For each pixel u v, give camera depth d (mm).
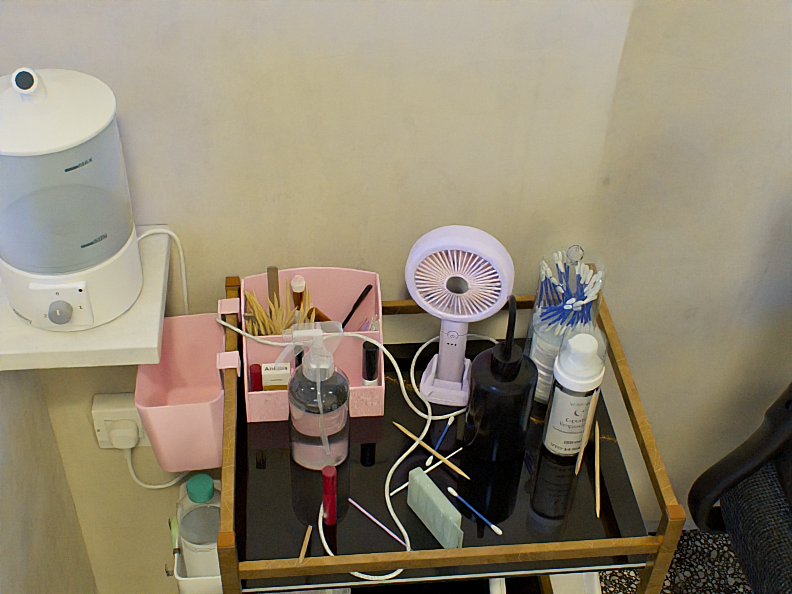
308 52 1039
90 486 1447
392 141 1118
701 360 1575
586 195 1192
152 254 1122
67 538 1417
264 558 1030
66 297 991
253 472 1107
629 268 1437
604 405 1193
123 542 1538
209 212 1158
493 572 1027
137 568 1584
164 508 1495
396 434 1151
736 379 1611
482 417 1086
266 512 1070
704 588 1769
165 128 1081
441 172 1151
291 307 1181
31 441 1248
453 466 1109
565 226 1219
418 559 971
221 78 1049
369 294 1179
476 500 1090
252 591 1005
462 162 1145
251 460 1118
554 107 1109
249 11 1005
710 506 1210
